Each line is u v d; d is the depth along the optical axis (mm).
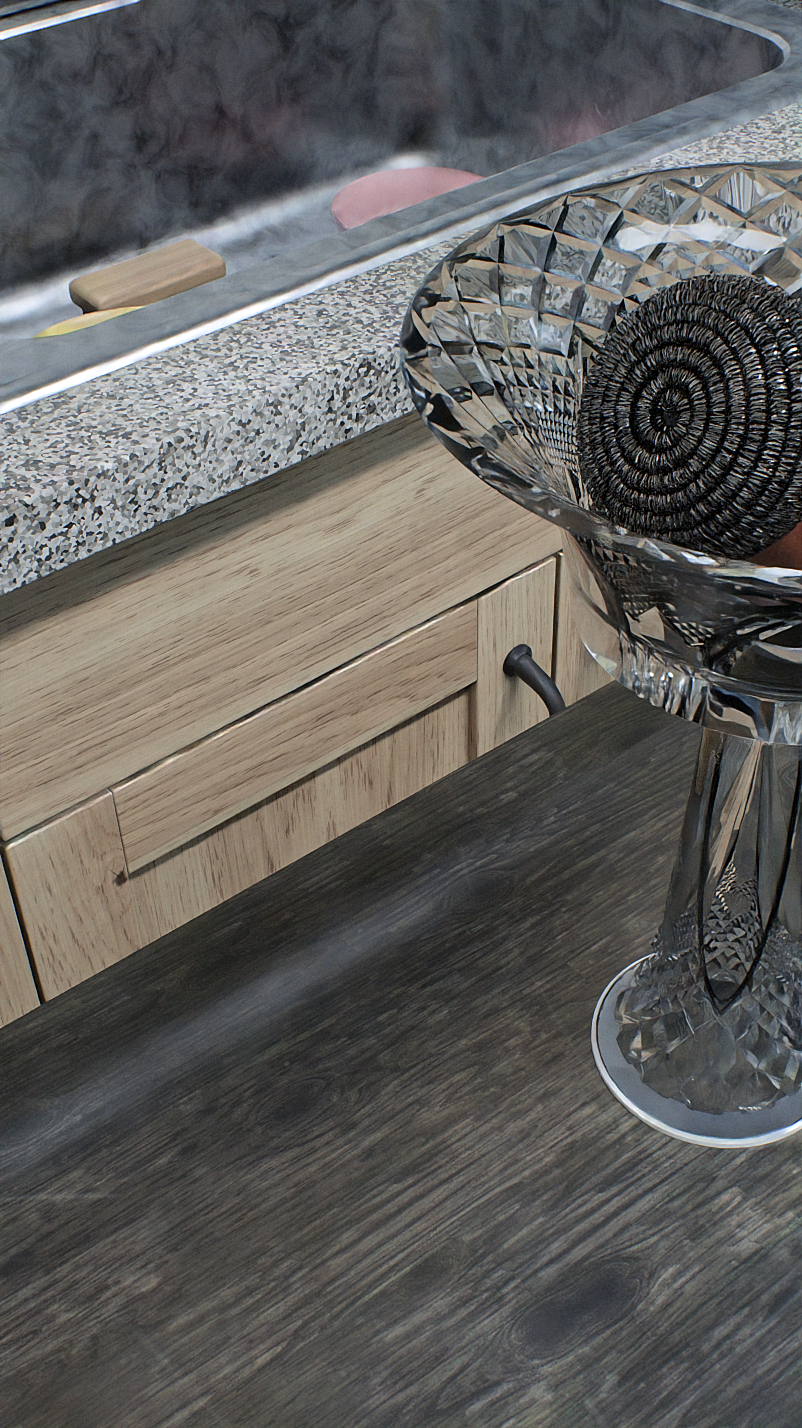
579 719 822
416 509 827
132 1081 666
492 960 708
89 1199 626
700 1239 606
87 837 796
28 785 754
